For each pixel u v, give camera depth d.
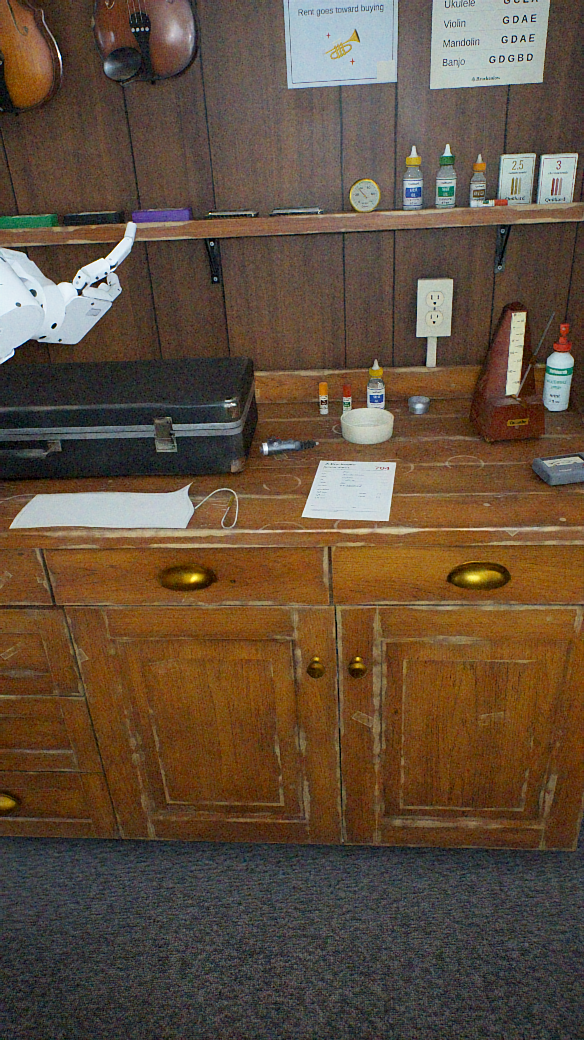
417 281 1.553
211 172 1.481
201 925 1.557
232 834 1.604
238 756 1.488
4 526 1.254
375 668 1.352
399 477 1.332
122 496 1.324
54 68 1.335
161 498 1.309
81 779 1.553
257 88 1.402
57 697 1.444
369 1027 1.370
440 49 1.351
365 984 1.436
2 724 1.501
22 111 1.375
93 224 1.463
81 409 1.318
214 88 1.407
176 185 1.495
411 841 1.575
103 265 0.903
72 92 1.427
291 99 1.407
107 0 1.290
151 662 1.384
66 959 1.510
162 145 1.461
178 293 1.600
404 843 1.580
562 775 1.450
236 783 1.527
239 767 1.504
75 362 1.540
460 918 1.540
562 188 1.367
